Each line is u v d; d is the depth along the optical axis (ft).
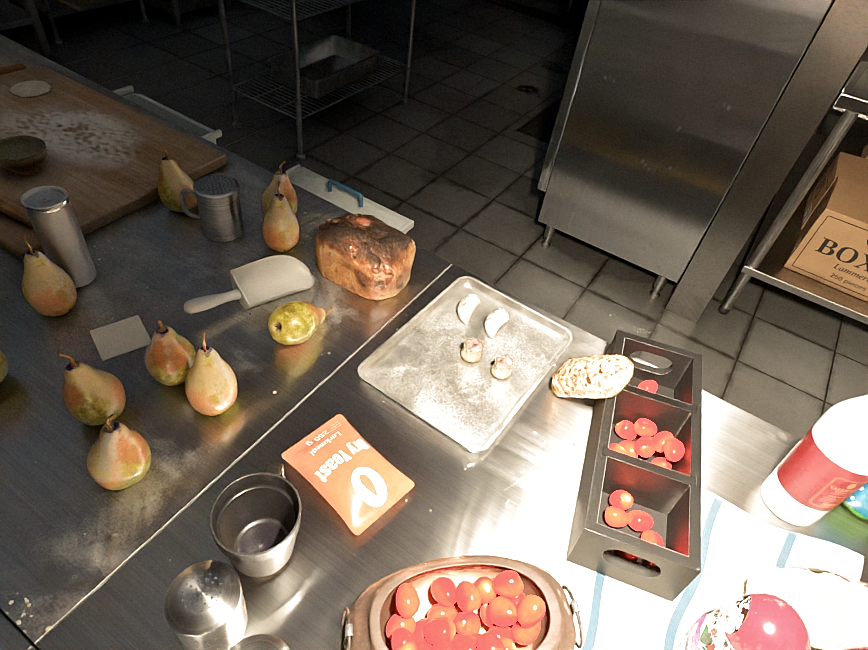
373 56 9.976
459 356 3.094
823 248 6.867
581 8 16.391
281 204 3.370
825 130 10.646
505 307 3.397
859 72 5.555
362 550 2.323
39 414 2.596
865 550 2.575
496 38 14.034
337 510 2.359
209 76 10.938
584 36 6.400
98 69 10.619
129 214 3.646
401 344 3.105
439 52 13.030
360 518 2.342
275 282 3.315
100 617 2.063
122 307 3.094
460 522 2.450
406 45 13.104
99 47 11.251
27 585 2.111
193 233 3.585
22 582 2.117
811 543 2.559
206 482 2.454
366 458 2.481
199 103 10.172
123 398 2.567
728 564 2.452
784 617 1.791
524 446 2.753
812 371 7.137
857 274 6.807
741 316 7.724
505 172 9.685
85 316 3.023
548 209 7.824
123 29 11.959
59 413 2.610
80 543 2.230
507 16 15.245
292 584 2.205
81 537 2.246
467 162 9.780
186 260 3.407
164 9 12.275
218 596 1.872
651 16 5.942
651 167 6.760
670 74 6.129
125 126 4.203
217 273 3.358
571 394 2.837
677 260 7.204
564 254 8.265
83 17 12.137
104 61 10.868
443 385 2.943
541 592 2.038
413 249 3.326
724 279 8.256
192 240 3.538
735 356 7.174
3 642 1.984
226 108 10.157
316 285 3.378
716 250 6.869
